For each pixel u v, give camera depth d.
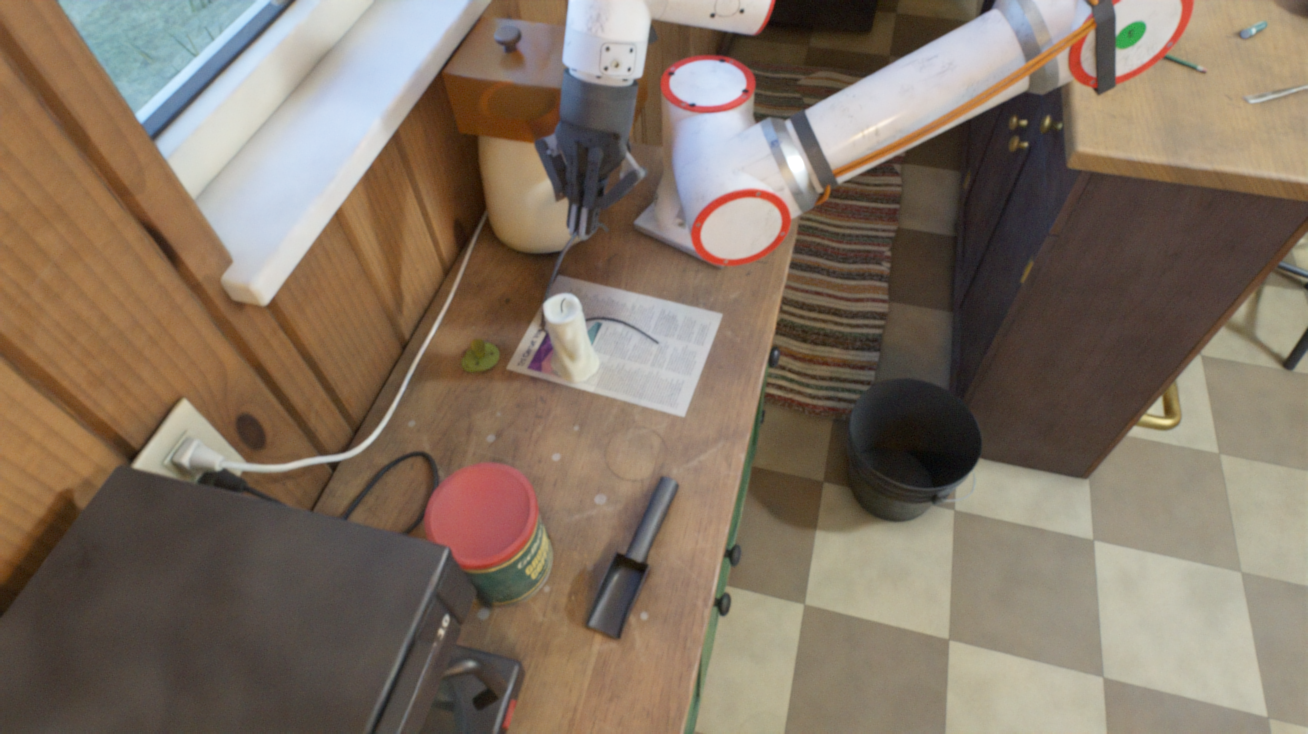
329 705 0.447
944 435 1.758
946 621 1.643
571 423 0.925
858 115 0.822
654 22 1.883
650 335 1.001
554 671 0.756
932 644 1.615
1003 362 1.579
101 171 0.548
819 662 1.599
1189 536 1.742
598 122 0.754
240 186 0.741
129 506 0.526
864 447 1.861
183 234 0.622
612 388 0.953
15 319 0.503
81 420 0.572
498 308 1.036
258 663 0.462
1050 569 1.705
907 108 0.810
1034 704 1.542
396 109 0.823
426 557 0.499
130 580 0.494
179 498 0.528
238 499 0.527
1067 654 1.597
